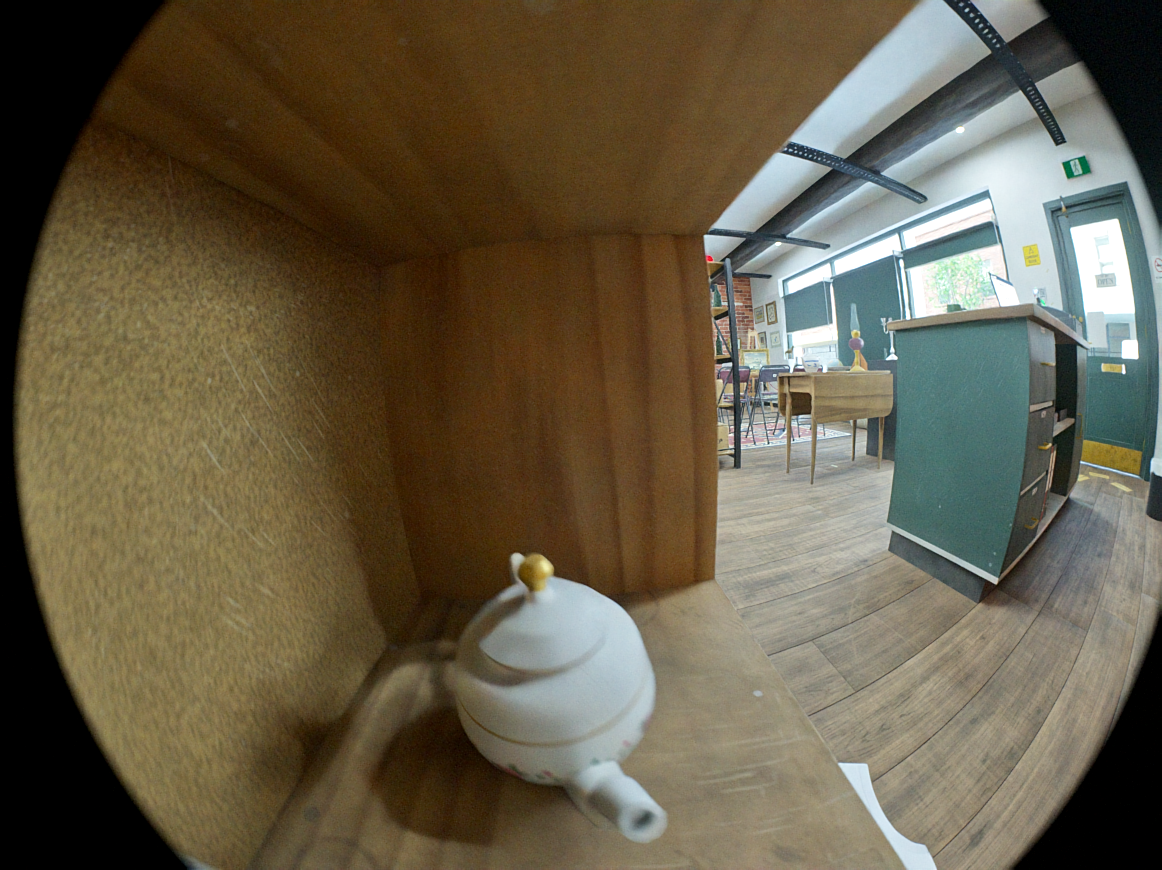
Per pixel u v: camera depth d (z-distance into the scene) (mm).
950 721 284
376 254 270
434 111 119
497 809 116
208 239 88
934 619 594
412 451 329
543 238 313
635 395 338
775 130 145
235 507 120
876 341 3705
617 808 65
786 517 1565
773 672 210
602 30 86
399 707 184
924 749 269
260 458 147
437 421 328
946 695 351
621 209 264
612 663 143
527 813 116
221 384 115
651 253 323
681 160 190
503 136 153
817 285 4883
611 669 140
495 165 181
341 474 238
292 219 161
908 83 1098
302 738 110
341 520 230
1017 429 462
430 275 311
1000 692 242
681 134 161
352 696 180
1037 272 1070
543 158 182
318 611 176
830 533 1305
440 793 119
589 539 351
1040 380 419
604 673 137
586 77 115
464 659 145
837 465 2275
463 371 324
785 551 1246
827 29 63
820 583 977
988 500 564
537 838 100
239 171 88
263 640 115
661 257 324
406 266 308
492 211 243
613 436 341
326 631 178
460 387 326
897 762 282
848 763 342
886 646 597
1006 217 1245
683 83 118
